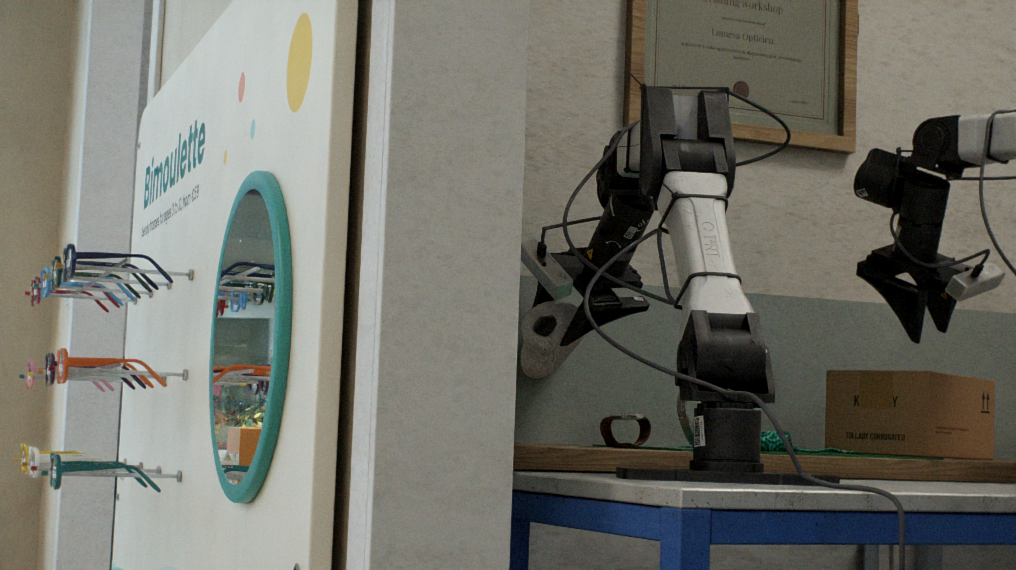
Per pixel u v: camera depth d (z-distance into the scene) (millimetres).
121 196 3716
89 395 3652
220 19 1931
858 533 1283
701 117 1660
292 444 1422
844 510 1278
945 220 2327
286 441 1445
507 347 1309
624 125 2134
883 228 2285
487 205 1313
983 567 1865
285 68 1562
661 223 1592
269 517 1488
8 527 4191
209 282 1874
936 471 1837
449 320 1292
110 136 3717
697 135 1674
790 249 2224
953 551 1851
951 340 2314
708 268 1500
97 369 1935
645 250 2138
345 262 1373
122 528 2429
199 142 2009
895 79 2314
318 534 1344
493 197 1315
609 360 2104
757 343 1438
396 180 1285
